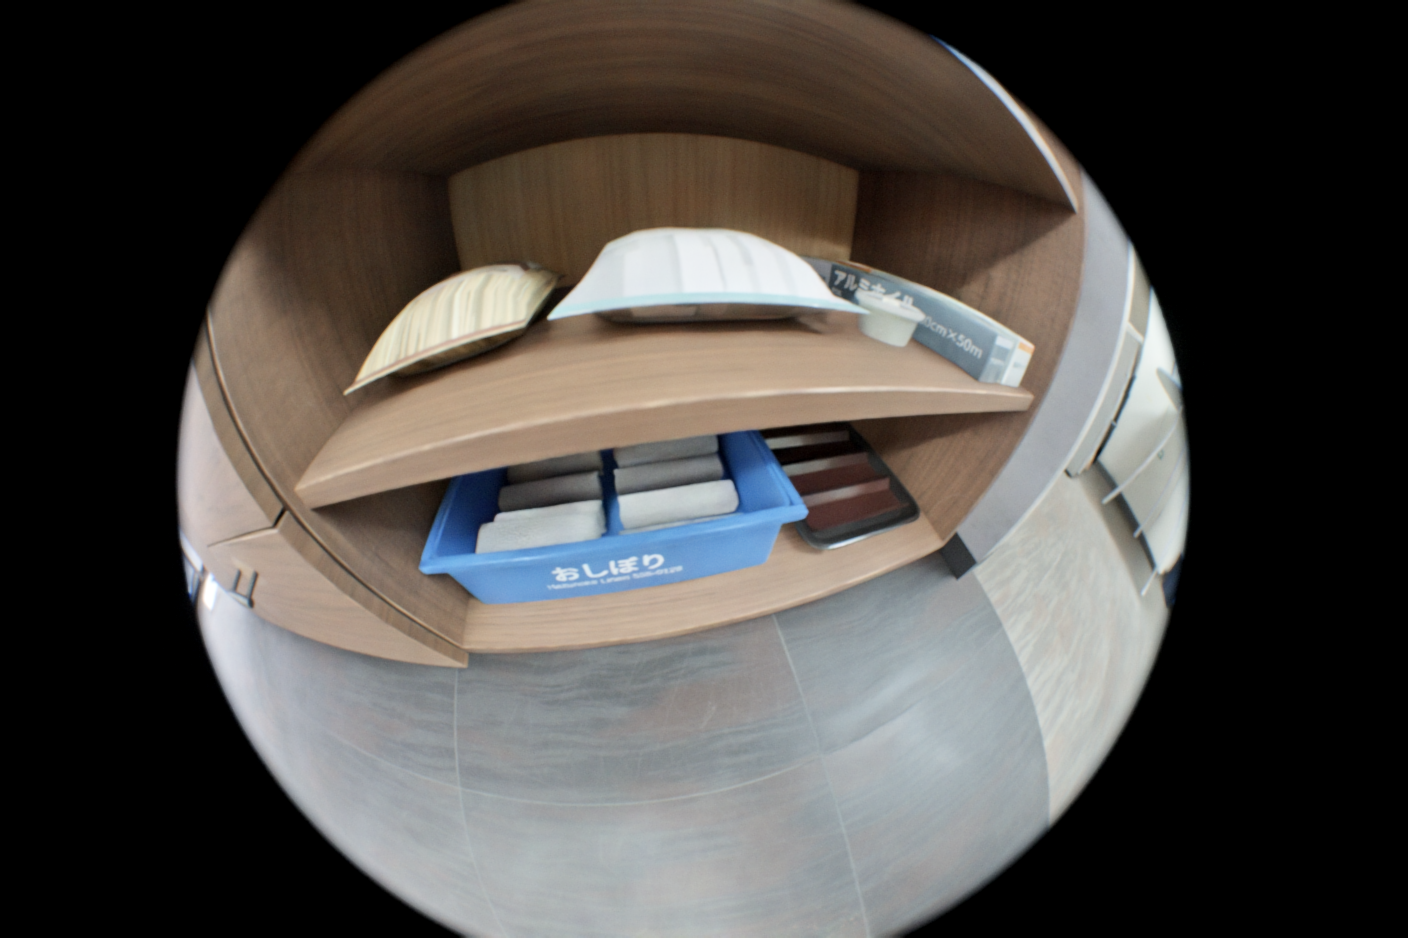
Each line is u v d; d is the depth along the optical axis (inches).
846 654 12.60
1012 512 10.30
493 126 4.62
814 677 11.98
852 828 5.87
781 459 17.99
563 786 8.21
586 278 6.48
